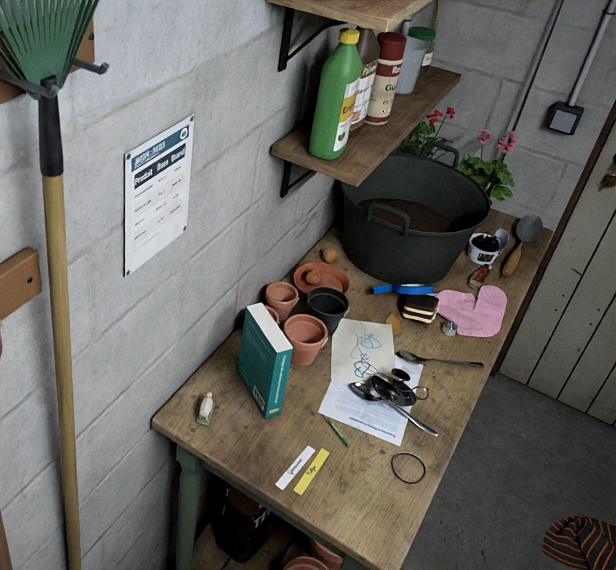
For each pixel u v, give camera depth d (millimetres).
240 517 1736
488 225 2060
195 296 1391
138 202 1058
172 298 1307
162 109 1023
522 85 2065
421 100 1624
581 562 2083
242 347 1485
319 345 1508
